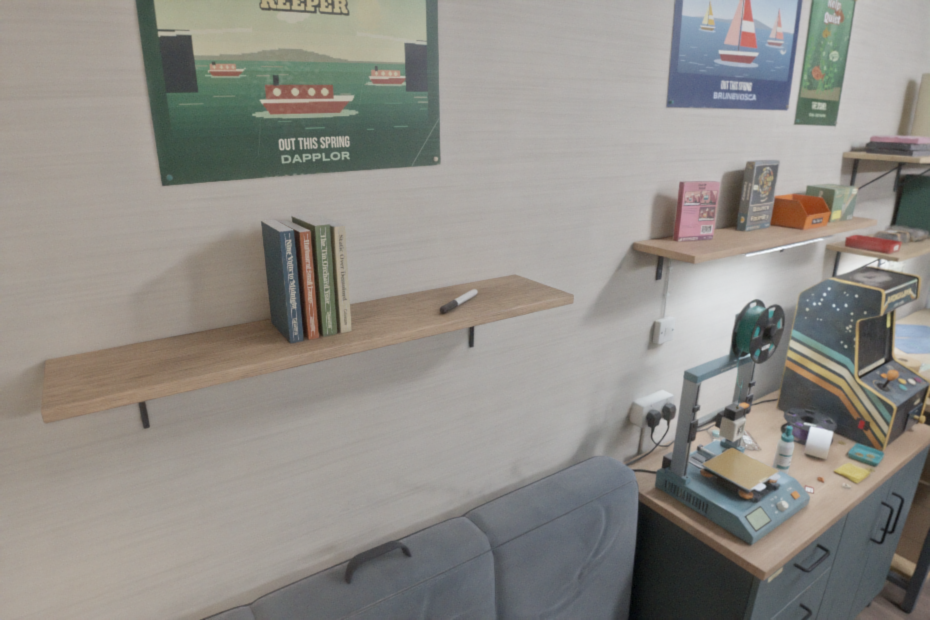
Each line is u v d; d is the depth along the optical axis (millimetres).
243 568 1126
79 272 838
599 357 1556
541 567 1312
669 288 1649
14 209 772
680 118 1482
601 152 1358
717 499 1452
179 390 781
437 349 1247
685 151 1528
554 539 1319
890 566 2166
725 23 1480
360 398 1172
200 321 956
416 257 1156
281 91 926
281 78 921
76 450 899
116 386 758
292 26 908
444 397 1294
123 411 925
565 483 1433
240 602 1143
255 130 921
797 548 1366
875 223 1894
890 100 2140
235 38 867
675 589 1543
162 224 884
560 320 1433
